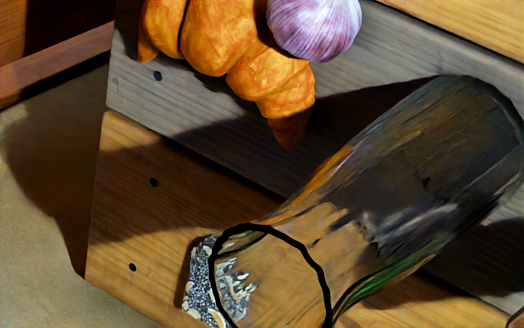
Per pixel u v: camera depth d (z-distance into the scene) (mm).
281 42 695
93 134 1172
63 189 1090
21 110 1188
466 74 703
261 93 737
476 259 747
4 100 1199
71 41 1313
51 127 1171
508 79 688
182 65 821
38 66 1257
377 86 740
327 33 688
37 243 1020
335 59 750
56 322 943
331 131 772
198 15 731
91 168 1124
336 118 766
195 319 906
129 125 872
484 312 759
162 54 827
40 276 985
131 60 845
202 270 864
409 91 729
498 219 727
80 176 1111
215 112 820
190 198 863
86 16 1245
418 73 720
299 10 685
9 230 1029
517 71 685
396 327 802
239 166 826
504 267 738
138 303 935
